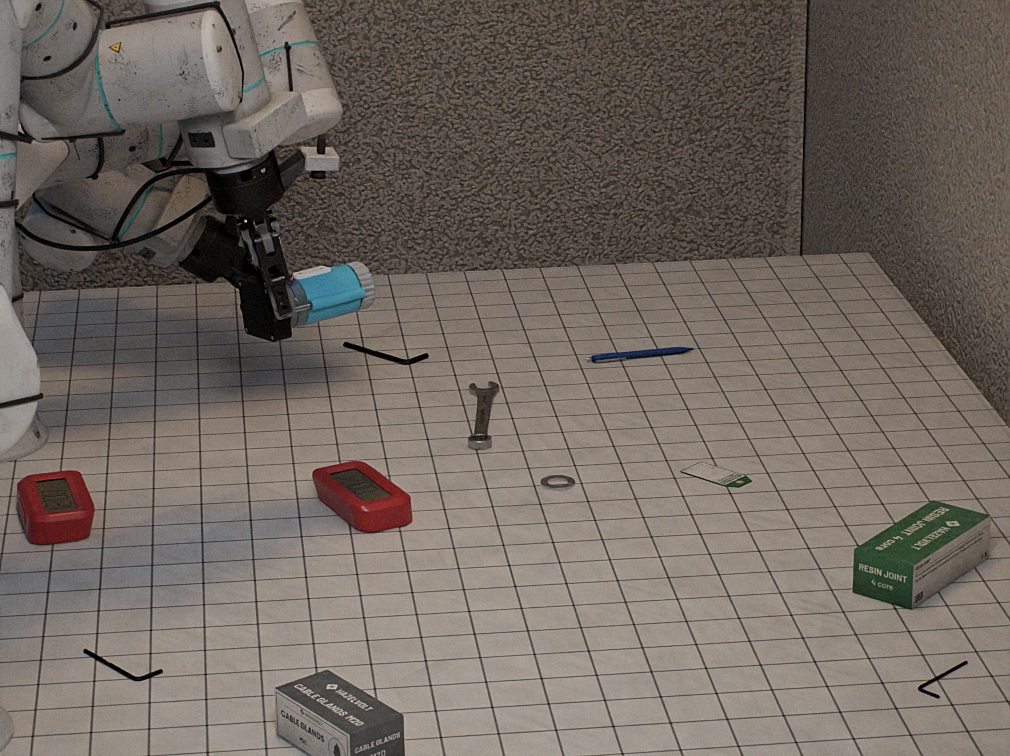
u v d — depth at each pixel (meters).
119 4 4.324
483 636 2.676
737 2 4.425
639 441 3.162
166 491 3.040
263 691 2.570
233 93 2.613
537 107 4.454
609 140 4.486
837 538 2.890
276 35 3.140
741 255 4.581
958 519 2.808
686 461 3.102
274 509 2.987
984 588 2.765
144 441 3.185
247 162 2.739
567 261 4.554
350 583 2.799
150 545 2.899
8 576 2.828
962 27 3.528
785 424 3.207
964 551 2.785
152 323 3.586
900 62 3.862
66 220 3.320
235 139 2.692
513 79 4.433
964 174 3.554
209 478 3.074
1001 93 3.365
